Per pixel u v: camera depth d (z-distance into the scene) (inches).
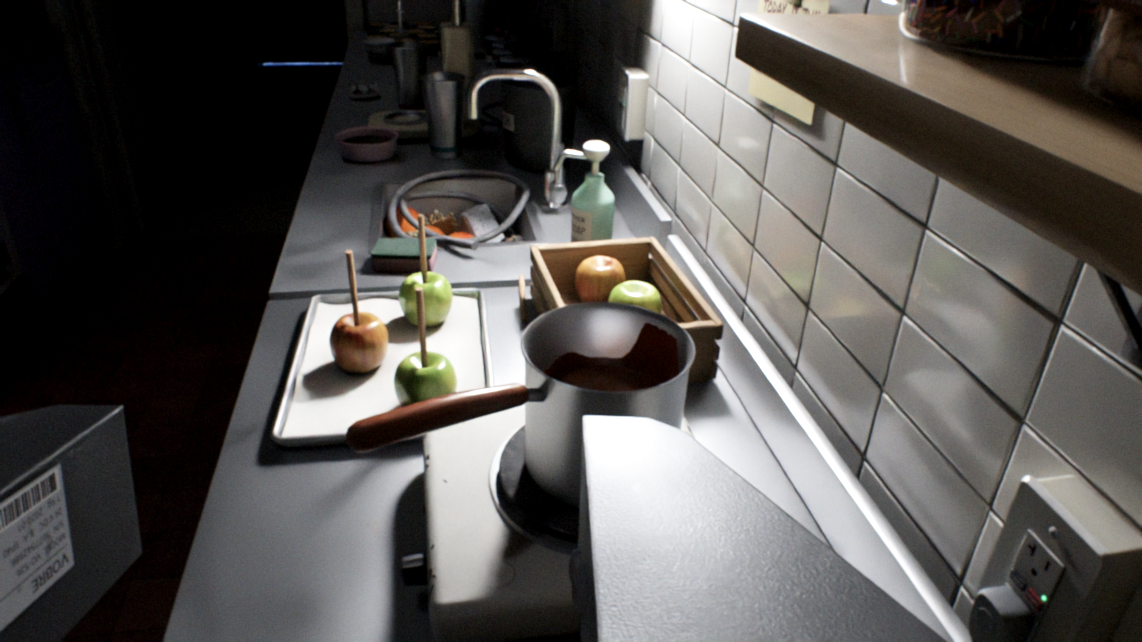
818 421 33.04
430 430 22.46
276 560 28.64
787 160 34.39
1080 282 19.17
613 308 28.96
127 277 123.93
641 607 2.94
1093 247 7.96
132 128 131.99
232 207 150.39
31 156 103.06
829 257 31.31
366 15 120.98
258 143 185.15
